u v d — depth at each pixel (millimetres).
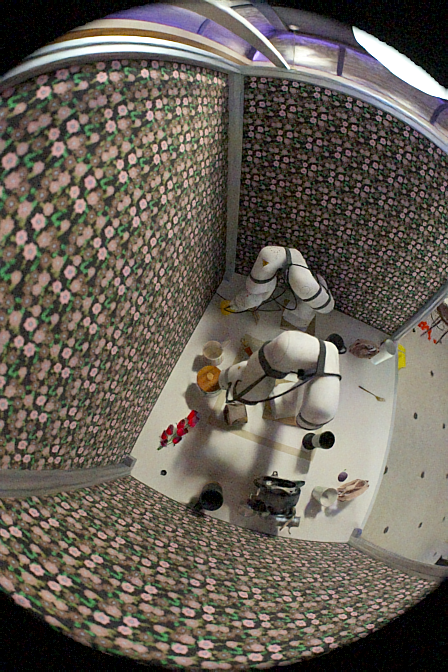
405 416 1402
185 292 734
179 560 260
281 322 984
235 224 847
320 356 379
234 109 406
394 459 1219
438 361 1639
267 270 649
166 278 572
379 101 163
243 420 726
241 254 1028
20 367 217
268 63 974
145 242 420
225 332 981
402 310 778
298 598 146
